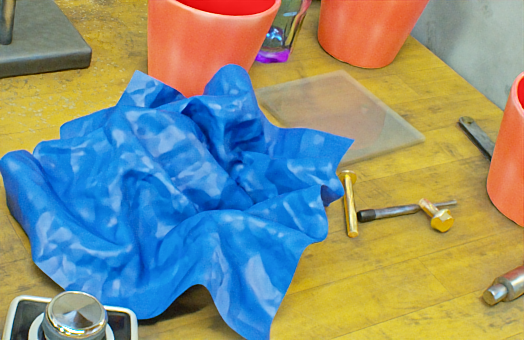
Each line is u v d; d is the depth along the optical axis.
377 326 0.635
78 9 0.893
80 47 0.802
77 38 0.812
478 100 0.913
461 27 1.006
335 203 0.734
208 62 0.763
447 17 1.020
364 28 0.882
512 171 0.737
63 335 0.524
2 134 0.717
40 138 0.723
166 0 0.742
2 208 0.652
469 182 0.796
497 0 0.961
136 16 0.906
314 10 0.995
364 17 0.875
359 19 0.878
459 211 0.760
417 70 0.936
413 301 0.662
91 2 0.909
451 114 0.881
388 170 0.786
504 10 0.955
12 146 0.708
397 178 0.779
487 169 0.818
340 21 0.892
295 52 0.914
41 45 0.791
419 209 0.751
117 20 0.892
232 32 0.745
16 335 0.541
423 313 0.655
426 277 0.686
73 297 0.543
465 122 0.861
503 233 0.748
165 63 0.777
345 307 0.643
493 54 0.975
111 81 0.805
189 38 0.750
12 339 0.539
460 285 0.687
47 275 0.610
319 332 0.619
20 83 0.776
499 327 0.659
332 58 0.920
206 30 0.742
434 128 0.854
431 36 1.044
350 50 0.904
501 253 0.727
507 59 0.960
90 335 0.526
